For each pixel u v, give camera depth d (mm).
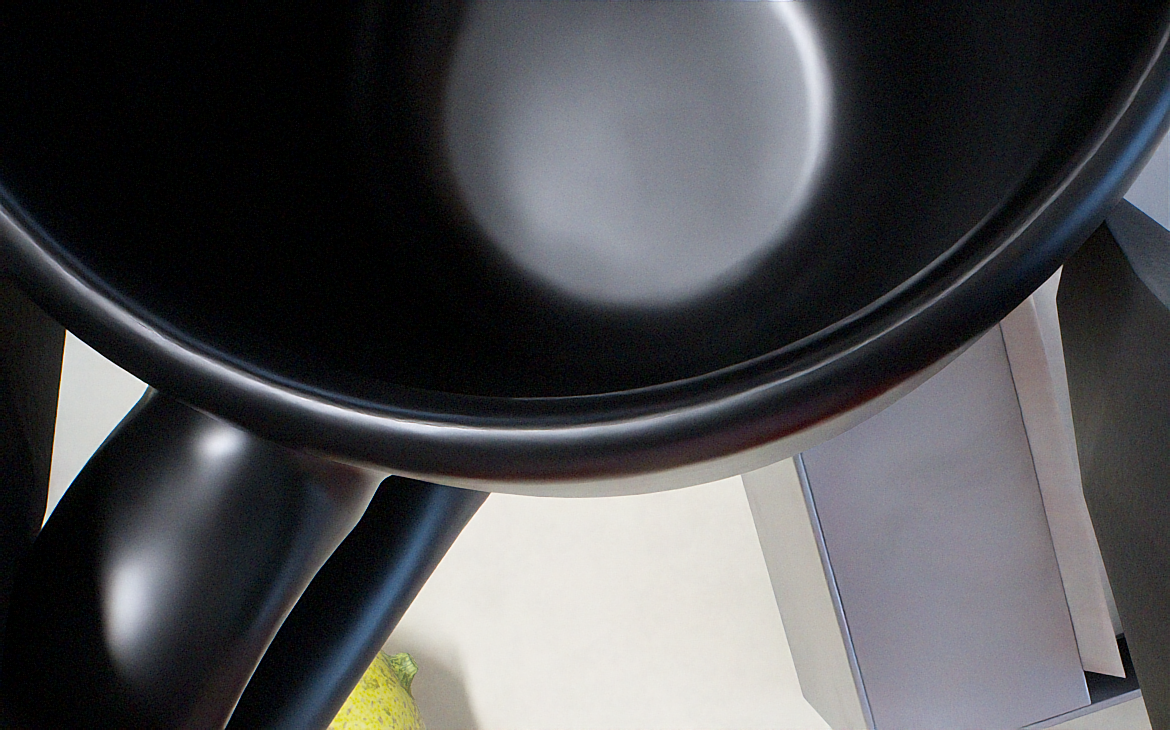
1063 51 128
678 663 475
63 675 110
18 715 111
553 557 463
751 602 476
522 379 175
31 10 114
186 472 111
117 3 131
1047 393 377
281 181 161
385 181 182
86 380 430
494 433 95
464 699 466
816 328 174
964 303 96
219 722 114
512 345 183
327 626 154
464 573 459
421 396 96
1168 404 110
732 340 185
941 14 169
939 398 384
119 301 93
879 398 98
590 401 97
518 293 186
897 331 95
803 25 186
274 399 94
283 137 165
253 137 158
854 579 388
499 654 465
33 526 114
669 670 475
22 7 112
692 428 95
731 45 186
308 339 132
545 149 186
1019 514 392
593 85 186
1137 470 116
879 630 391
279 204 159
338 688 154
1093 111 96
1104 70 98
